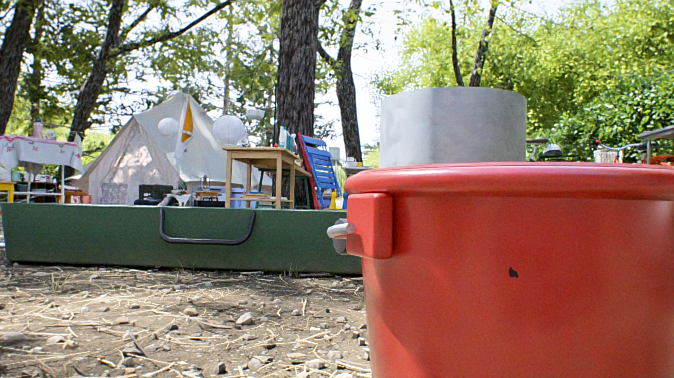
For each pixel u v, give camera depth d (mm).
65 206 1048
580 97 12226
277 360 461
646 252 136
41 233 1057
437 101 449
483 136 443
